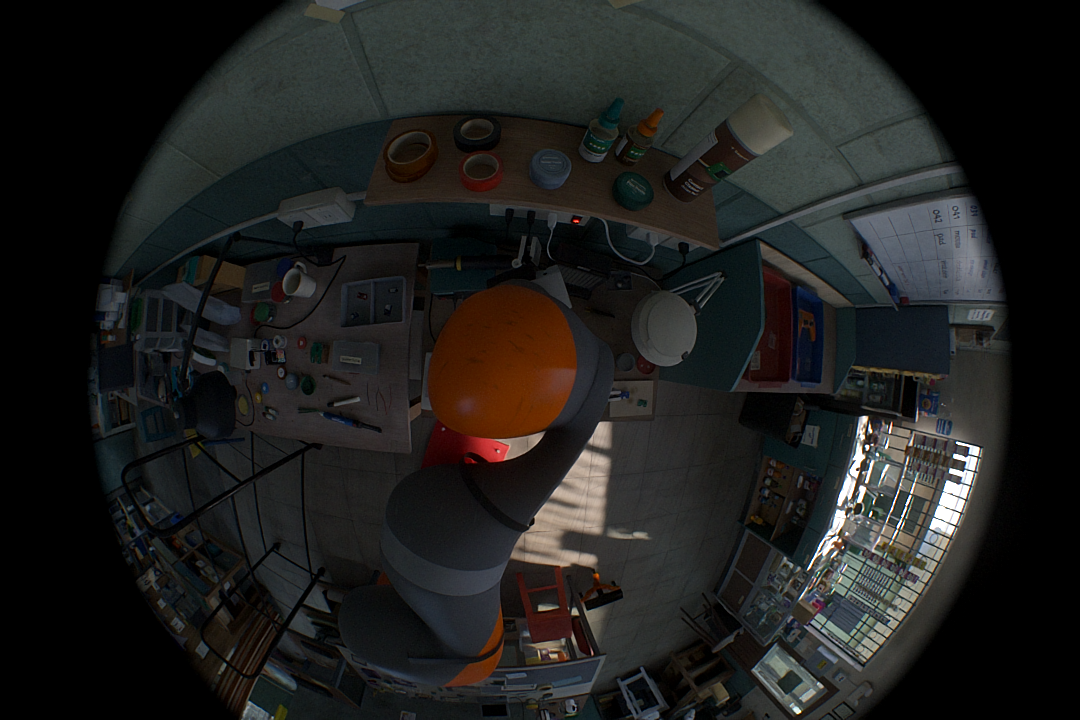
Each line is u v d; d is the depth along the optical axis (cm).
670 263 77.2
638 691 202.6
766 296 60.5
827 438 123.0
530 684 90.0
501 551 19.8
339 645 68.0
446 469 23.6
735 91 14.1
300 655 123.4
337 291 61.3
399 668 15.7
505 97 21.6
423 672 16.5
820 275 53.5
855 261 37.0
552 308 20.1
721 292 61.1
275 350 54.5
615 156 27.7
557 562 165.7
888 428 91.3
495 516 19.3
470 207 51.4
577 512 164.0
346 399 64.1
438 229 61.7
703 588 204.9
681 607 201.2
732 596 181.2
